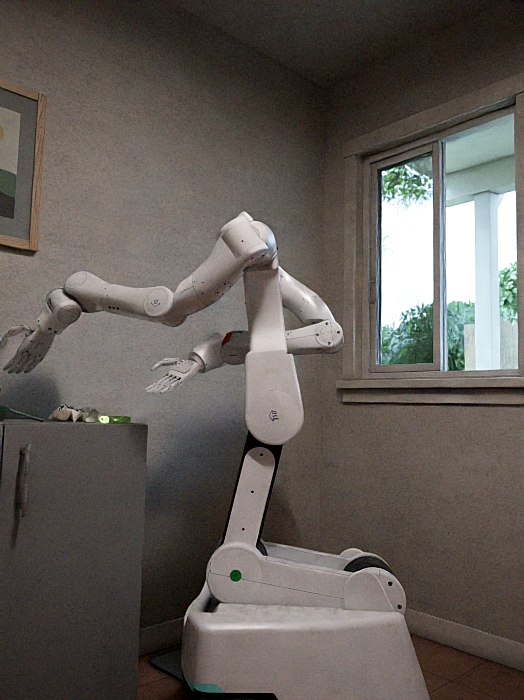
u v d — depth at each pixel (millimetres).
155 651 2124
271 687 1341
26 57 1934
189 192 2352
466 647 2181
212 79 2464
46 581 1469
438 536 2312
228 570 1533
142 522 1660
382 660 1403
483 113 2361
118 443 1623
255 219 2586
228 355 1867
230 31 2523
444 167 2533
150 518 2152
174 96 2328
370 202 2765
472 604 2190
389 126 2626
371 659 1395
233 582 1529
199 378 2335
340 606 1510
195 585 2268
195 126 2390
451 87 2436
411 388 2444
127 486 1634
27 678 1425
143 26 2248
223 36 2519
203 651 1349
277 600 1519
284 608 1484
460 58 2416
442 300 2467
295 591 1519
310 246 2819
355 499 2618
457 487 2271
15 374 1854
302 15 2409
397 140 2615
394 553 2450
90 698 1529
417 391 2420
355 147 2760
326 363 2807
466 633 2185
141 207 2198
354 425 2656
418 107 2546
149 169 2231
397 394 2488
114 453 1613
